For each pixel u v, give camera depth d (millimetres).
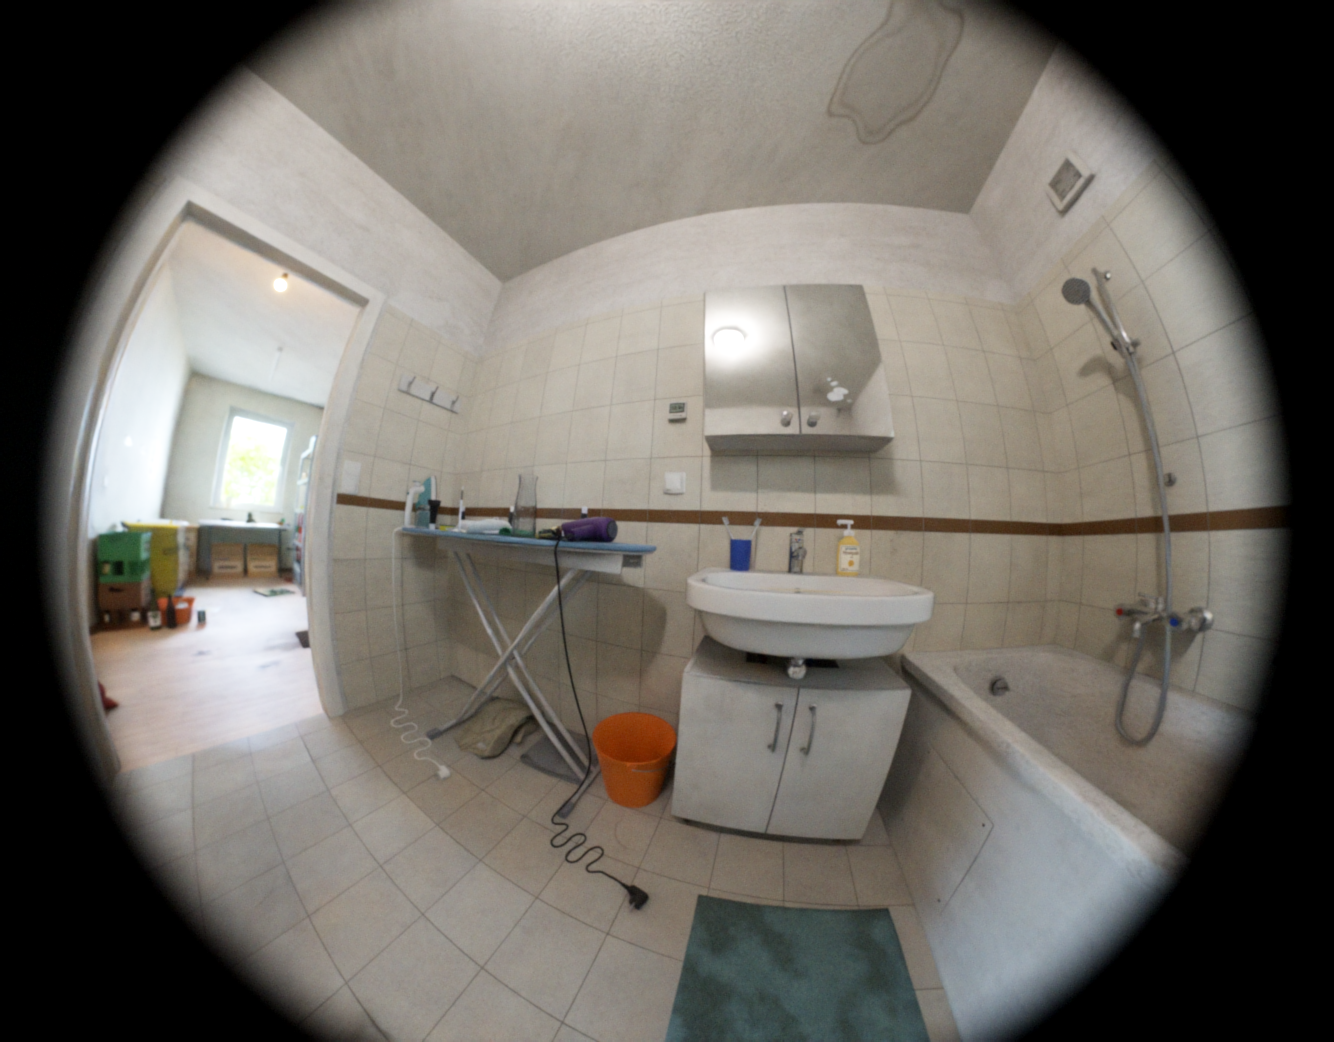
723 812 602
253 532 2054
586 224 1179
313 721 646
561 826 615
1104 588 385
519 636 874
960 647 697
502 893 360
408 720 909
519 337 1417
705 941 297
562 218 1121
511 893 366
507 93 435
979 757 323
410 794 559
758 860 515
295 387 2147
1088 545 459
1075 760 294
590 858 517
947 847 286
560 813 647
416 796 562
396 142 472
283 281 733
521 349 1387
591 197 1007
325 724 666
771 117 562
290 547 2585
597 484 1159
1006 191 415
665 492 1058
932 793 410
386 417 1043
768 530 947
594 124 628
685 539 1033
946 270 737
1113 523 368
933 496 772
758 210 1023
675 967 243
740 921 339
